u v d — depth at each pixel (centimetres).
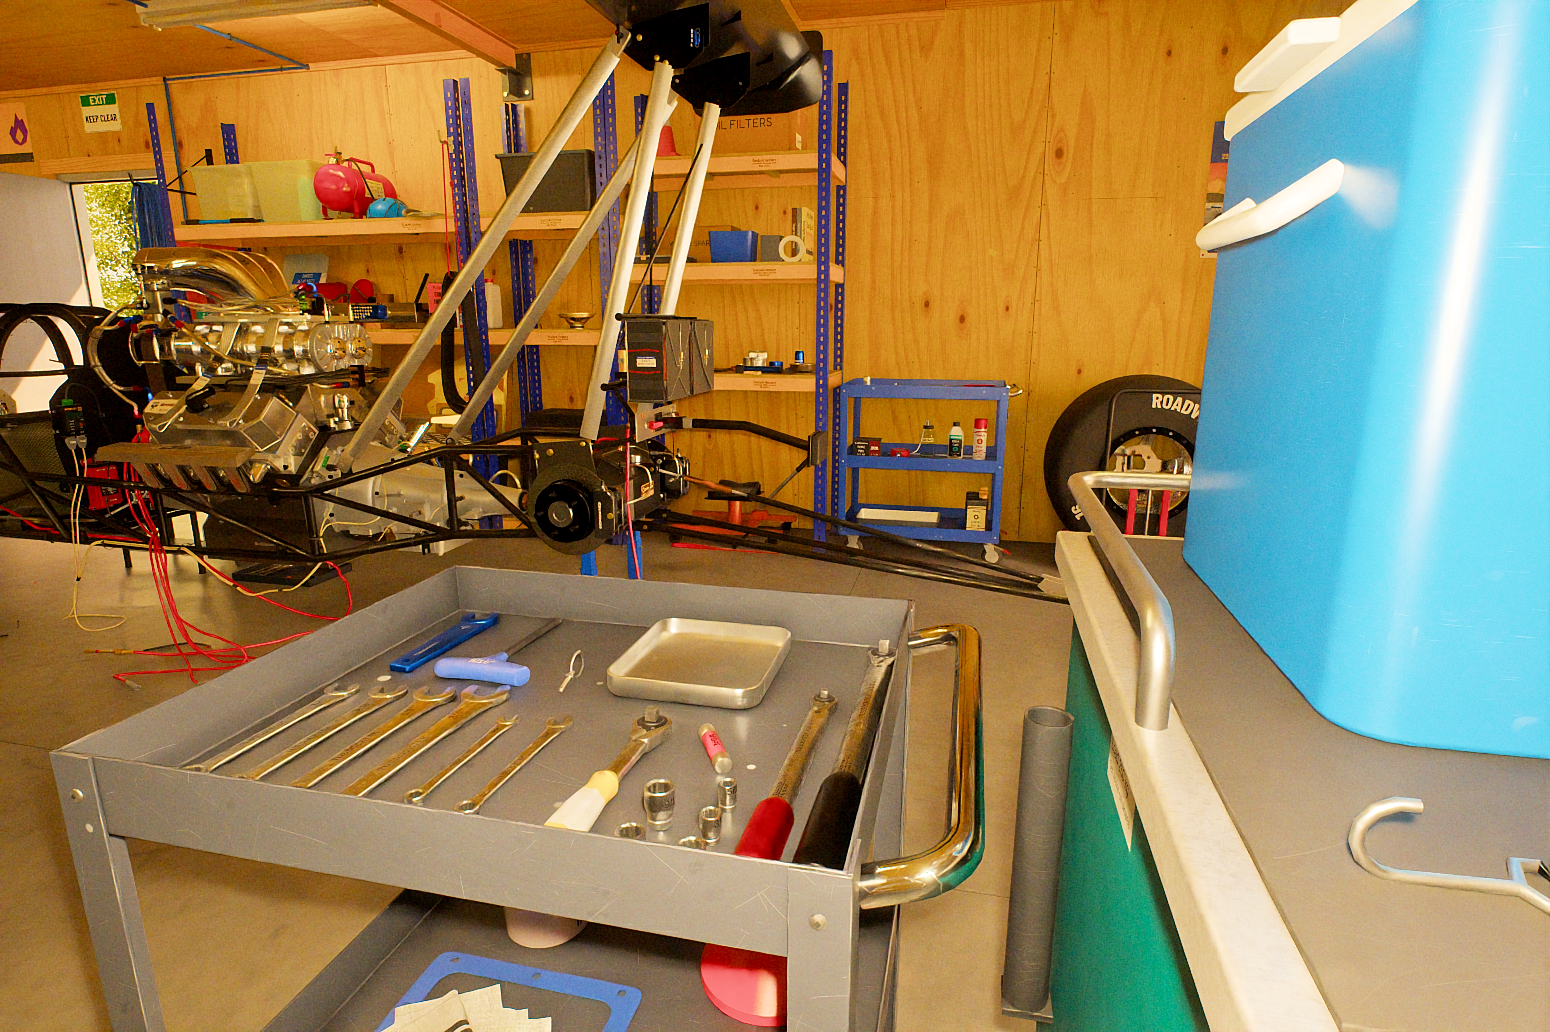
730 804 58.3
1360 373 38.4
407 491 290.8
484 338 424.7
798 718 72.4
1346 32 41.8
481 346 425.7
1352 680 39.0
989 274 412.6
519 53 441.0
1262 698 43.5
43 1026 135.8
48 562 400.0
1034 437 425.1
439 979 86.5
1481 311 33.7
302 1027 78.2
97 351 308.9
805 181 416.1
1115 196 391.8
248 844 53.3
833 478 450.3
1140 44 375.6
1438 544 36.0
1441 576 36.2
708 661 83.8
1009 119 394.9
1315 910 27.7
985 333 419.3
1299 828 32.3
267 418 272.7
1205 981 27.5
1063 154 392.9
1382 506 37.1
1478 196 33.0
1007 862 178.6
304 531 298.7
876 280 425.8
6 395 371.4
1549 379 33.6
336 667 80.2
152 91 499.0
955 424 417.6
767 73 292.1
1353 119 40.5
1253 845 31.2
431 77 456.5
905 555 414.7
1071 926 70.1
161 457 255.0
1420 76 34.5
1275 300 50.0
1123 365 407.6
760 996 81.5
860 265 426.0
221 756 64.6
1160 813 34.8
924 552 420.2
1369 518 37.7
